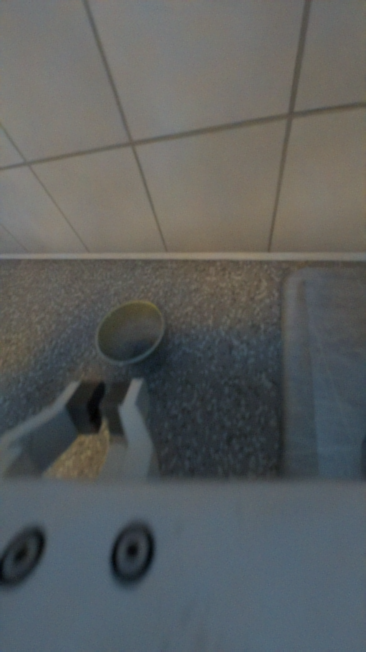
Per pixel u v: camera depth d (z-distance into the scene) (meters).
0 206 0.222
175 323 0.179
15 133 0.156
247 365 0.147
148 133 0.137
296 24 0.090
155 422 0.139
